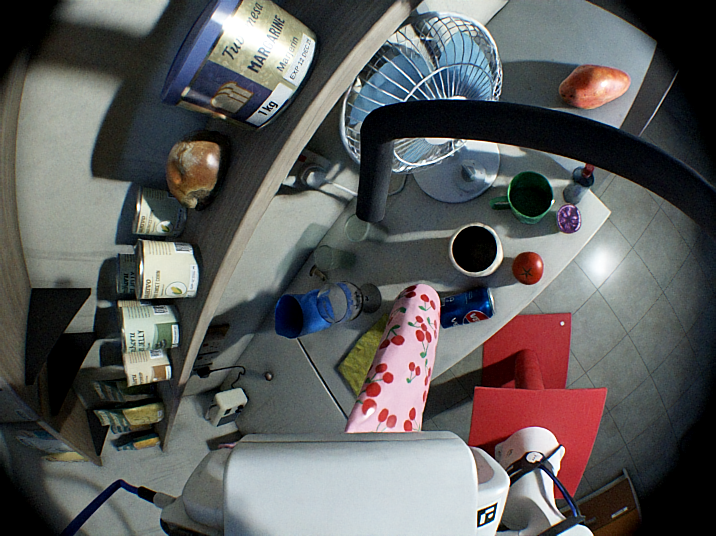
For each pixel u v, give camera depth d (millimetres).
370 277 651
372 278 647
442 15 159
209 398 1173
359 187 59
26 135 128
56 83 121
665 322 544
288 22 138
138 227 288
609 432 668
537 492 243
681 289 482
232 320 817
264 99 173
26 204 182
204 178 233
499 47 373
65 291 321
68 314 304
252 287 745
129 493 551
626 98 211
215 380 1138
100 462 531
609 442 652
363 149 50
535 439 384
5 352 125
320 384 757
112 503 462
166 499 84
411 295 353
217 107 168
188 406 1061
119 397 493
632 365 655
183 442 905
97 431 597
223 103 163
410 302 339
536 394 431
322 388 752
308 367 790
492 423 488
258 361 973
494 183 458
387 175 55
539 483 262
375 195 57
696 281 408
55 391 282
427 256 557
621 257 738
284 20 135
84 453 377
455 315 455
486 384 1156
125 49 162
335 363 720
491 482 89
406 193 589
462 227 390
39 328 238
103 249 350
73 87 145
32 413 165
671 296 527
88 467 496
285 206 578
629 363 669
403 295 367
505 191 444
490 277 469
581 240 348
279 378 887
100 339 481
